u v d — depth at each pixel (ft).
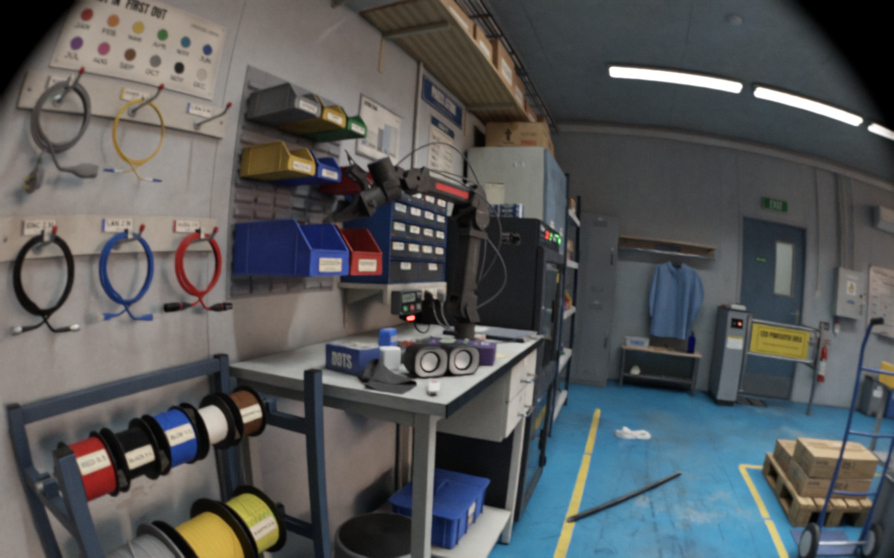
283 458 4.257
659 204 14.909
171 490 2.959
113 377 2.446
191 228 2.870
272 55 3.209
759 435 10.401
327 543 3.125
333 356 3.334
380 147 5.138
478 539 5.324
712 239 14.337
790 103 8.664
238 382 3.423
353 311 5.169
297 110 3.017
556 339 7.419
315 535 3.084
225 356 3.209
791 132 10.663
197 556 2.209
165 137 2.492
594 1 6.978
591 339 15.339
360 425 5.596
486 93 6.819
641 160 14.842
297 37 3.415
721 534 5.963
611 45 8.908
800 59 6.164
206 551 2.368
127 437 1.968
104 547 2.319
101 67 1.787
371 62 4.629
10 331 1.670
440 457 6.577
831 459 5.555
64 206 1.894
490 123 7.859
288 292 4.075
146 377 2.537
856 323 12.157
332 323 4.815
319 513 3.025
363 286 4.686
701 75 8.966
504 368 3.898
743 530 5.966
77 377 2.170
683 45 7.869
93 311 2.246
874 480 6.670
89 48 1.633
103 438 1.799
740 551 5.399
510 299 5.839
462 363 3.425
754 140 12.748
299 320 4.293
